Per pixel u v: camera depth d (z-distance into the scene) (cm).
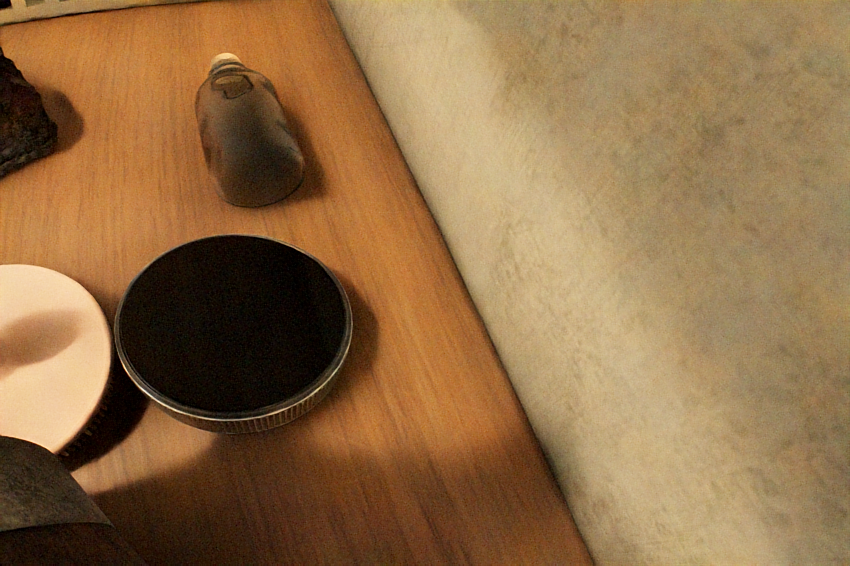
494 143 19.2
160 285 16.7
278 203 23.3
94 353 15.3
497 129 18.8
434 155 24.3
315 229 22.9
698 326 12.1
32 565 6.3
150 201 21.8
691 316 12.3
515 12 16.0
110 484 15.2
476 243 22.2
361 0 29.4
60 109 23.7
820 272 8.9
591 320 16.1
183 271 17.2
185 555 14.6
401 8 24.3
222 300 16.9
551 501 18.3
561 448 18.9
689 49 10.5
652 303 13.5
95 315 16.0
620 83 12.8
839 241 8.4
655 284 13.2
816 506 9.4
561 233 16.6
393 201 24.8
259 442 17.3
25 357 14.5
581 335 16.7
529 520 17.8
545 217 17.3
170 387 14.9
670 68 11.1
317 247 22.4
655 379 13.8
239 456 16.9
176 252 17.5
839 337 8.7
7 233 19.2
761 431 10.7
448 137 22.6
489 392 20.4
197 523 15.3
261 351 16.3
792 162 9.0
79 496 9.3
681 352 12.8
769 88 9.0
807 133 8.5
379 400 19.2
